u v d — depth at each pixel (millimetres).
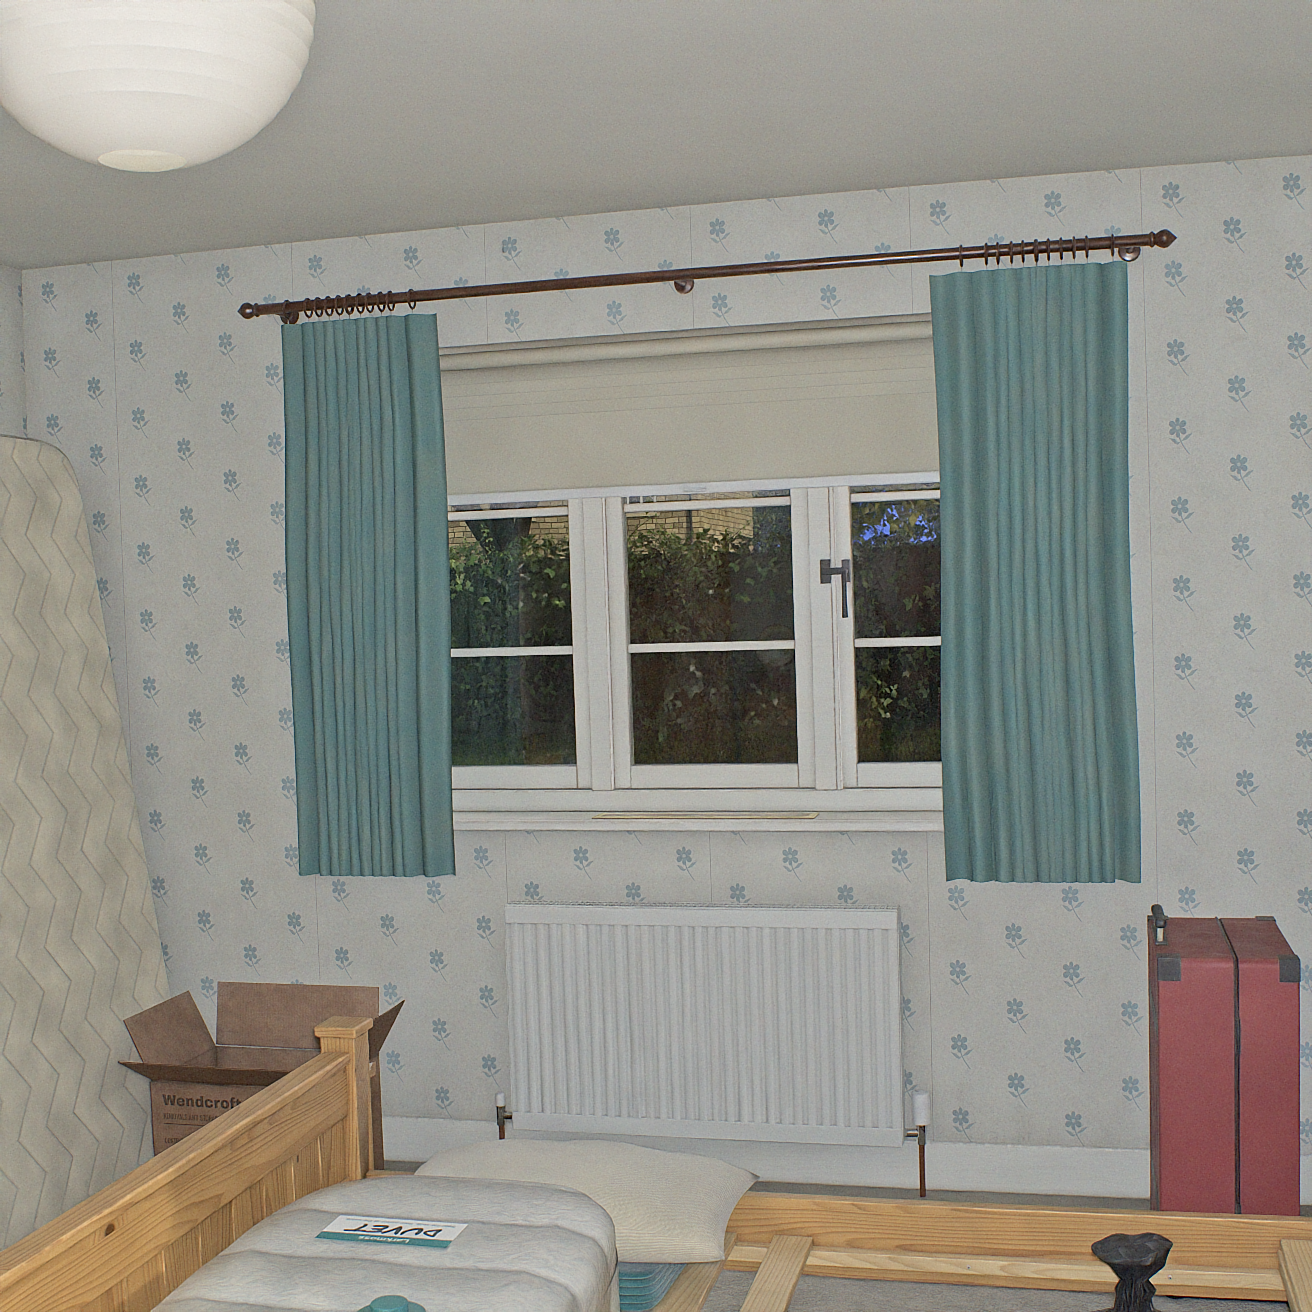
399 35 2772
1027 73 3083
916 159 3692
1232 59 3019
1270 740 3800
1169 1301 3330
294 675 4255
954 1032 4005
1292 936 3807
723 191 3939
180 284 4411
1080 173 3844
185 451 4429
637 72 3017
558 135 3415
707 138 3474
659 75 3038
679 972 4066
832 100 3227
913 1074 4034
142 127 1596
